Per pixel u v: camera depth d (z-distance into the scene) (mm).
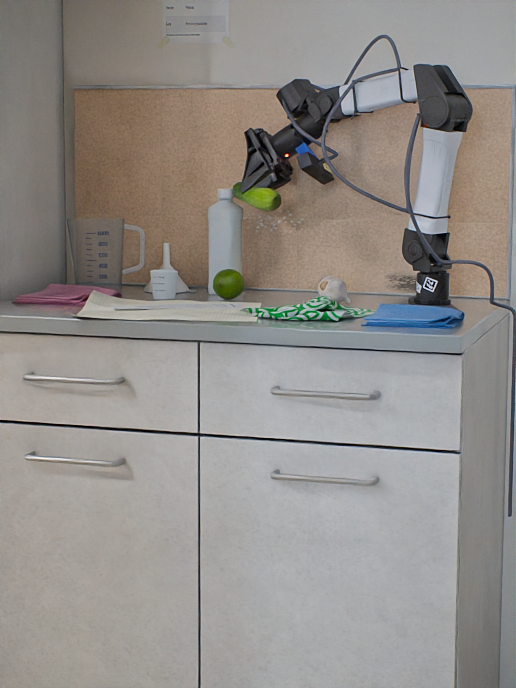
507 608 3219
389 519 2688
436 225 2912
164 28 3259
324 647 2758
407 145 3129
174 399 2776
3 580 2931
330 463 2706
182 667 2846
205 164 3261
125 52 3293
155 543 2827
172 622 2839
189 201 3283
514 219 3100
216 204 3153
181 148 3272
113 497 2839
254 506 2759
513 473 3174
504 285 3111
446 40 3090
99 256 3183
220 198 3158
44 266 3292
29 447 2875
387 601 2711
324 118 3019
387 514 2688
